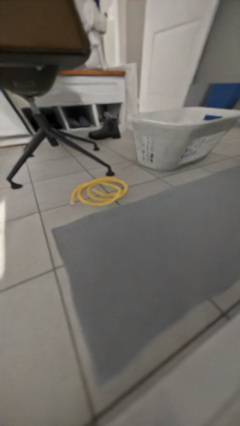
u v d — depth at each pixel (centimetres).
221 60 122.2
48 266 33.7
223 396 13.9
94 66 87.0
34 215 47.0
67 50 27.4
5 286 30.4
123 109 112.4
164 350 22.8
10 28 23.4
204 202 50.2
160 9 124.5
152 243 37.6
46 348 23.1
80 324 24.7
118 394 19.6
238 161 77.2
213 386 15.3
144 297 28.0
